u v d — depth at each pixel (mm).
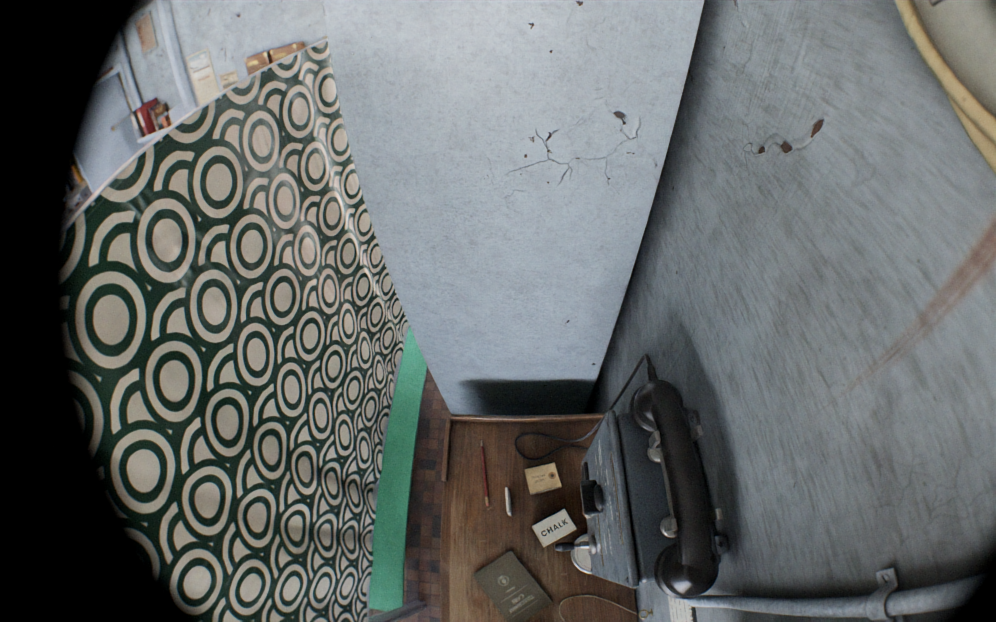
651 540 326
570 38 356
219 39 1315
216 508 254
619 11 334
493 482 729
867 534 142
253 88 356
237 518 288
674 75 395
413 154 446
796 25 218
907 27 85
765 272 303
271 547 332
